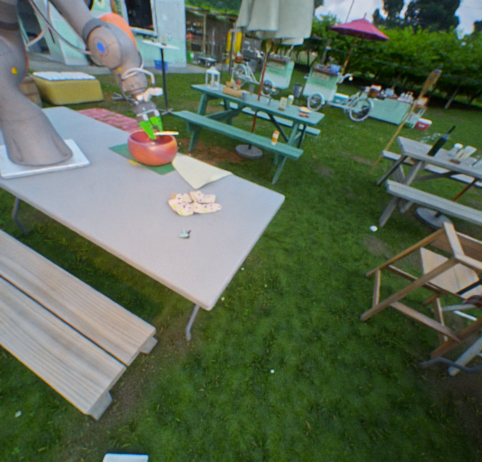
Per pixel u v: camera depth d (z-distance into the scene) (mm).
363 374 1203
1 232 976
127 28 657
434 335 1471
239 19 2210
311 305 1481
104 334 740
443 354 1377
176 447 871
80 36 613
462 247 1225
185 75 7859
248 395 1040
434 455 992
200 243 751
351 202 2712
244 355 1171
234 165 2931
